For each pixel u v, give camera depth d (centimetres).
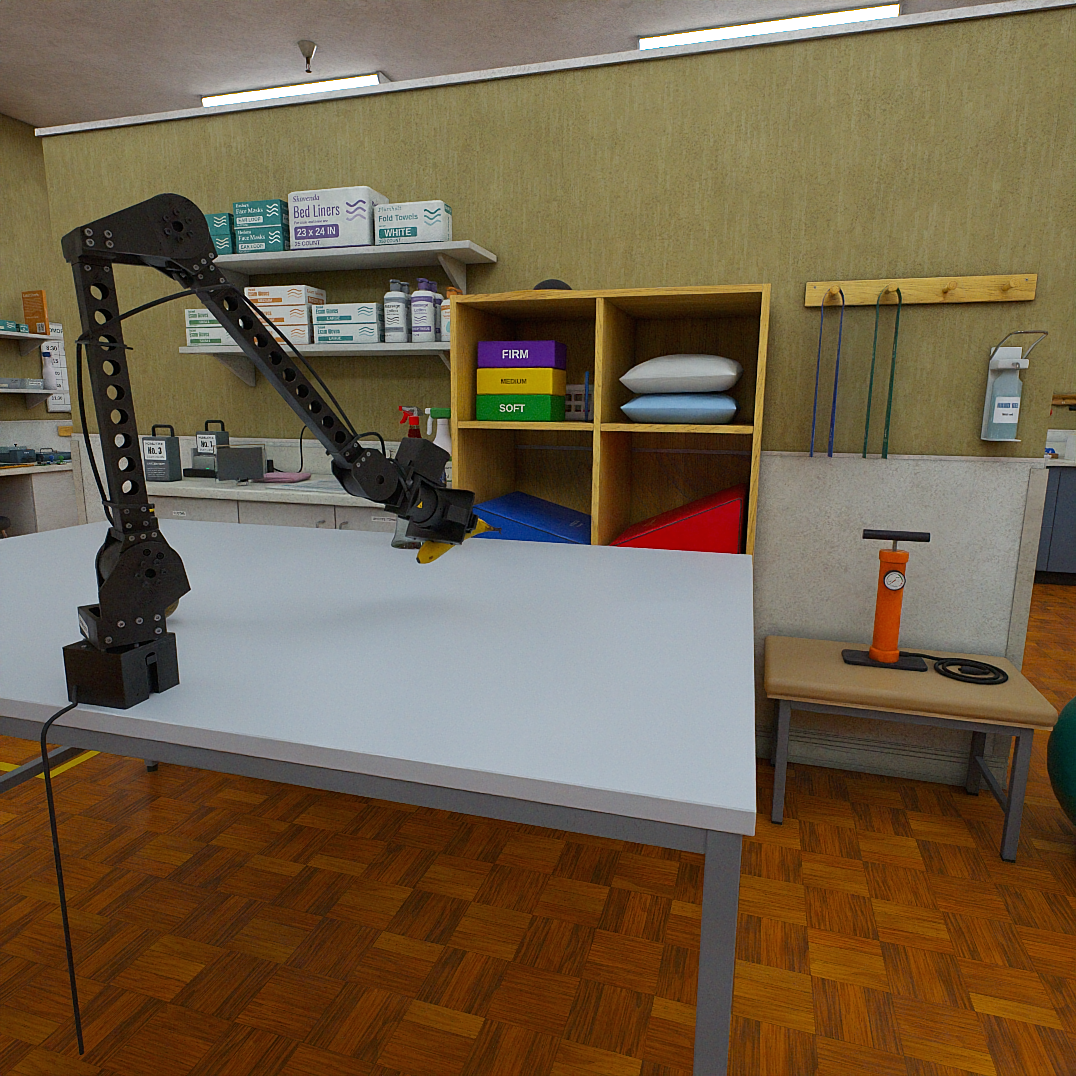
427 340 234.2
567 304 201.0
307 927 164.5
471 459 216.2
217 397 286.8
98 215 288.2
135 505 84.3
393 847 194.4
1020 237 201.2
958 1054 133.6
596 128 228.5
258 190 266.1
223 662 98.4
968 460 213.4
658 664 99.2
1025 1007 144.3
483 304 202.6
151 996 145.0
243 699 86.2
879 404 218.6
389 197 252.1
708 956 68.1
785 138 213.7
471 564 160.2
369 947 158.6
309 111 255.1
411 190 249.3
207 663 98.0
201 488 229.5
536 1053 133.0
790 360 223.7
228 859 188.7
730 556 171.4
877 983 150.0
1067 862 190.7
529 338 245.5
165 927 164.1
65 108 468.8
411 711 83.3
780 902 174.2
